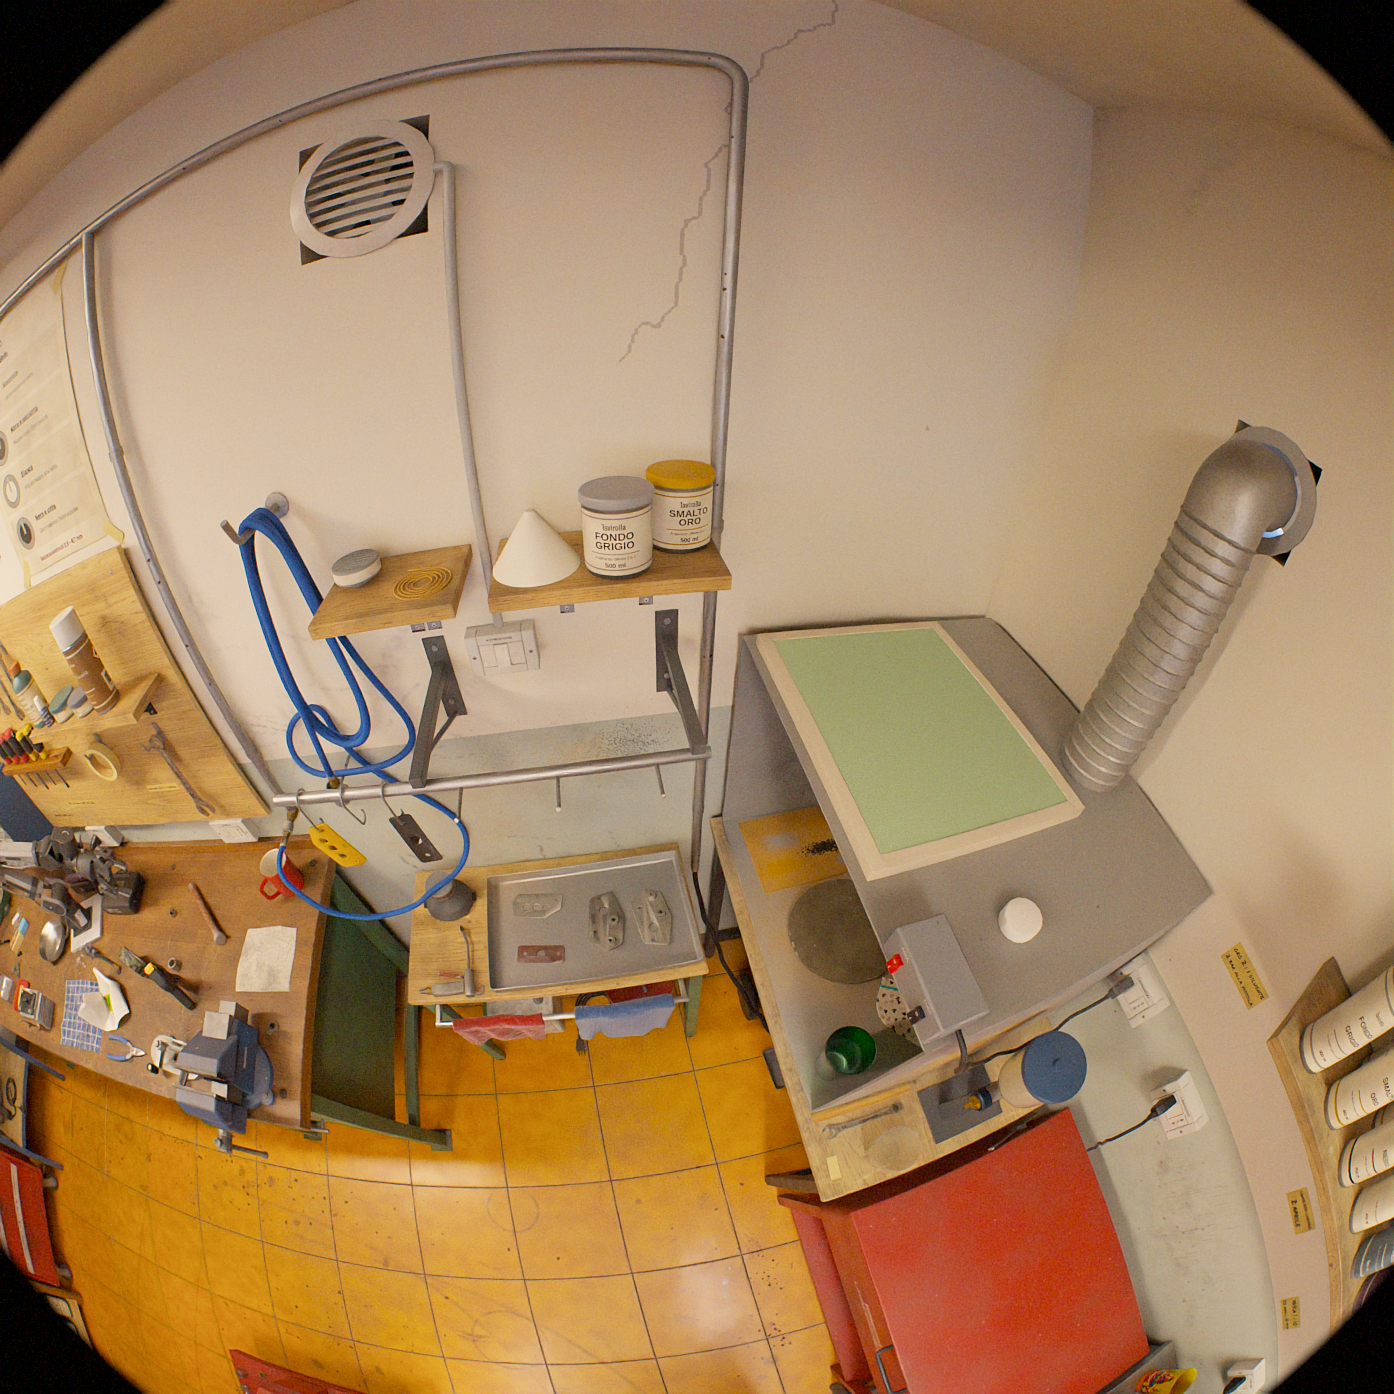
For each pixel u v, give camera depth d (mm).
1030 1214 578
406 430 613
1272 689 461
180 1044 634
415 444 630
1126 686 599
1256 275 283
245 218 318
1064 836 636
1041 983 485
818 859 1222
